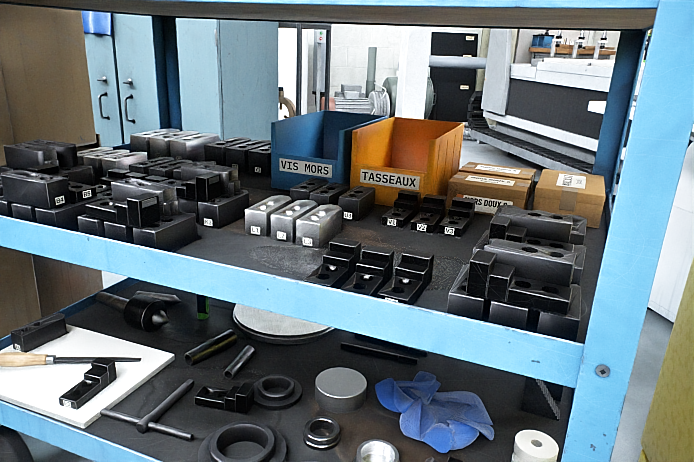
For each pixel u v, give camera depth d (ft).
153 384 3.277
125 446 2.788
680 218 5.941
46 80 4.090
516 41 19.028
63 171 3.155
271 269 2.270
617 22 2.405
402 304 1.843
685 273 5.900
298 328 3.834
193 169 2.851
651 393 4.992
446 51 19.193
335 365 3.537
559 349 1.672
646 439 3.815
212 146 3.851
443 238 2.715
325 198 2.909
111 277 6.829
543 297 1.711
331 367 3.514
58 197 2.517
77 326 3.879
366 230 2.782
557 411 3.140
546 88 12.794
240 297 2.108
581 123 11.577
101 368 3.171
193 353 3.457
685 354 3.399
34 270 4.353
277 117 9.162
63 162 3.215
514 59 19.183
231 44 7.676
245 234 2.655
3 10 3.706
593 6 1.386
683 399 3.360
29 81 3.959
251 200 3.204
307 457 2.759
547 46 18.053
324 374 3.255
